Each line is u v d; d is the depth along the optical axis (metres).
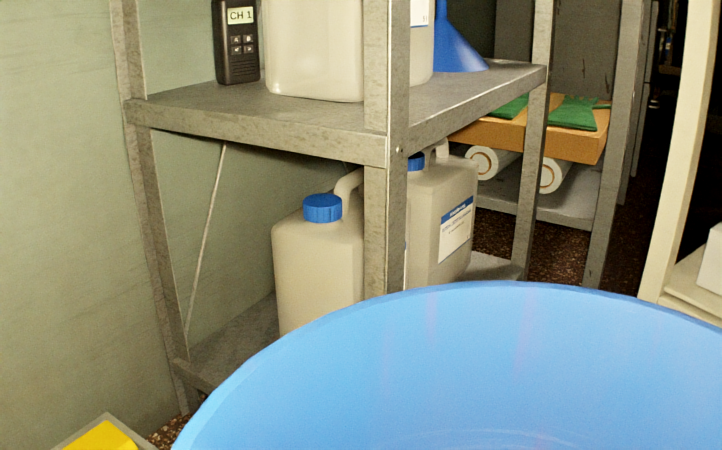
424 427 0.368
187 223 0.783
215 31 0.664
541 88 0.906
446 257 0.929
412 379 0.350
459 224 0.941
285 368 0.284
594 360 0.334
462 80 0.707
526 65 0.870
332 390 0.318
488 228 1.501
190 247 0.798
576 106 1.335
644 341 0.311
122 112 0.631
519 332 0.345
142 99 0.625
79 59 0.575
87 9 0.566
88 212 0.633
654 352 0.309
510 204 1.159
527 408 0.364
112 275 0.684
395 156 0.453
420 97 0.594
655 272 0.765
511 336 0.346
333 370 0.314
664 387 0.307
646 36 1.432
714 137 2.518
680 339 0.294
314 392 0.307
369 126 0.462
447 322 0.341
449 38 0.797
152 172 0.663
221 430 0.241
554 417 0.360
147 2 0.634
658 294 0.768
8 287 0.554
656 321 0.304
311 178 1.030
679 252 1.339
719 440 0.275
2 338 0.556
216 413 0.237
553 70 1.631
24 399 0.591
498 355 0.353
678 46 4.002
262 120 0.511
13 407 0.578
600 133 1.132
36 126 0.548
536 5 0.857
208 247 0.831
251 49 0.684
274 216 0.958
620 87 0.942
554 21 0.854
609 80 1.543
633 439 0.330
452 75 0.747
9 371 0.569
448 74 0.756
